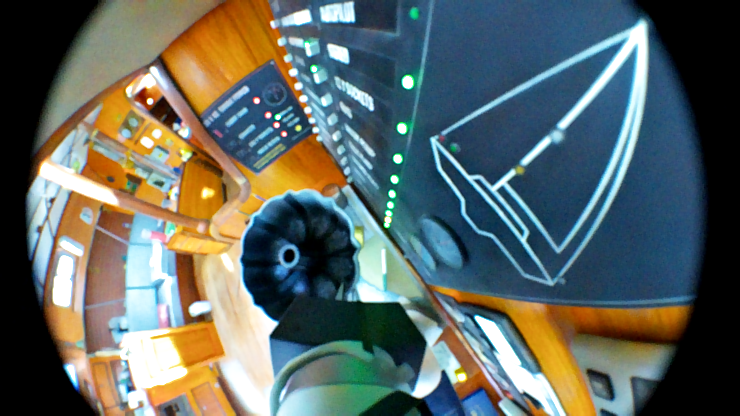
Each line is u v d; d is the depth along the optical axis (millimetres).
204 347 972
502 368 129
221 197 1705
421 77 57
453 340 363
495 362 142
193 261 1642
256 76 226
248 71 210
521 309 73
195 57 130
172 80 125
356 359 64
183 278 1354
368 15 51
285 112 330
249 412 840
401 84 70
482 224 76
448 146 70
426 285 283
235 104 242
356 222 542
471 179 69
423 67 53
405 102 77
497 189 57
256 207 522
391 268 473
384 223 311
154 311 954
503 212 60
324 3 62
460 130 59
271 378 1013
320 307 131
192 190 1258
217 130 254
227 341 1196
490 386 274
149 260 1203
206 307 1294
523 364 73
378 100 96
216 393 826
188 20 70
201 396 662
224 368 1069
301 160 491
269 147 379
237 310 1314
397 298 439
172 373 513
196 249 1211
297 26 112
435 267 166
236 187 1912
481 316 115
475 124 51
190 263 1576
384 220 296
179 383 582
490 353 145
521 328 78
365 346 78
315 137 451
